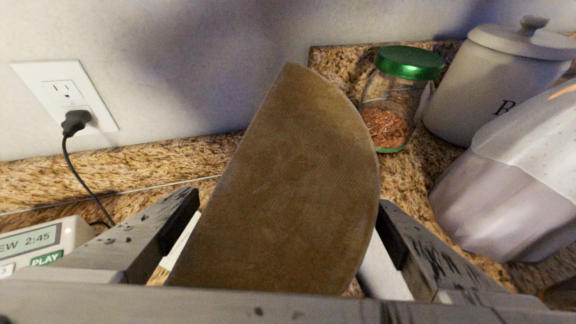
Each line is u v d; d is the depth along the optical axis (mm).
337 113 106
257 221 91
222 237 91
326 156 99
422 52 286
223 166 482
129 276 64
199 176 481
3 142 347
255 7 323
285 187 95
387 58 262
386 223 92
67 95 329
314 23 360
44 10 265
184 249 90
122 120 376
